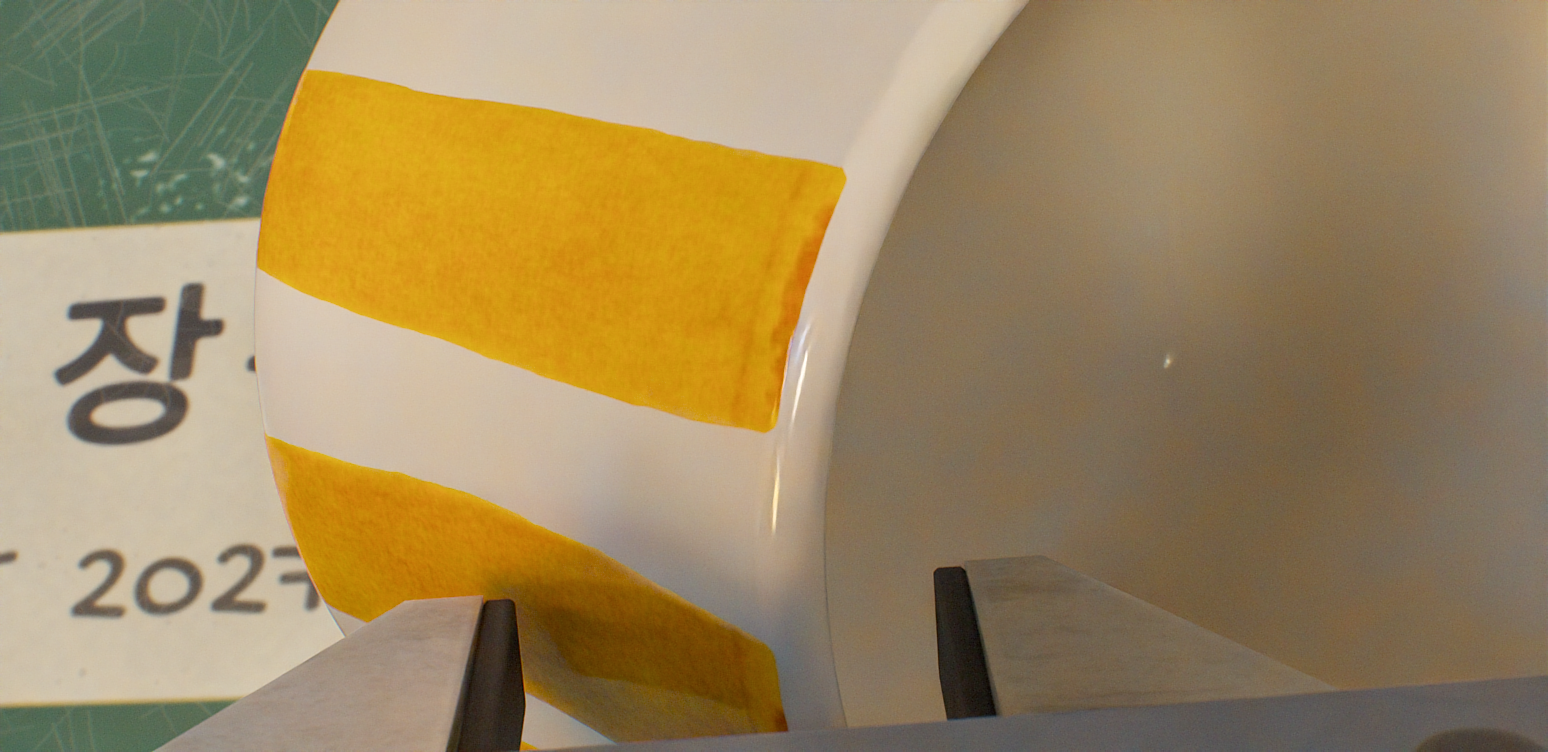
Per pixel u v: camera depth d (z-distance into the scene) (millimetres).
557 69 186
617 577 170
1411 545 225
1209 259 252
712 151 164
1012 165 246
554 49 187
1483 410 221
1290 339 246
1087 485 254
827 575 244
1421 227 226
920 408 246
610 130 176
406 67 201
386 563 203
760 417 151
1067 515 254
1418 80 218
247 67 354
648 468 164
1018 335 249
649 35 178
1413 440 228
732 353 155
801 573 151
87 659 318
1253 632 235
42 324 340
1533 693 134
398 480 197
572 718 188
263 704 168
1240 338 251
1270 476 244
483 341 184
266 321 212
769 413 151
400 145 198
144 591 321
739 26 170
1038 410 251
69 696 316
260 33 356
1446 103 216
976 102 244
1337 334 239
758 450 151
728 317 156
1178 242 253
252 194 345
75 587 322
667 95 172
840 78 155
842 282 150
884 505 245
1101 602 176
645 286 166
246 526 323
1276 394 246
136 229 344
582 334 172
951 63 151
